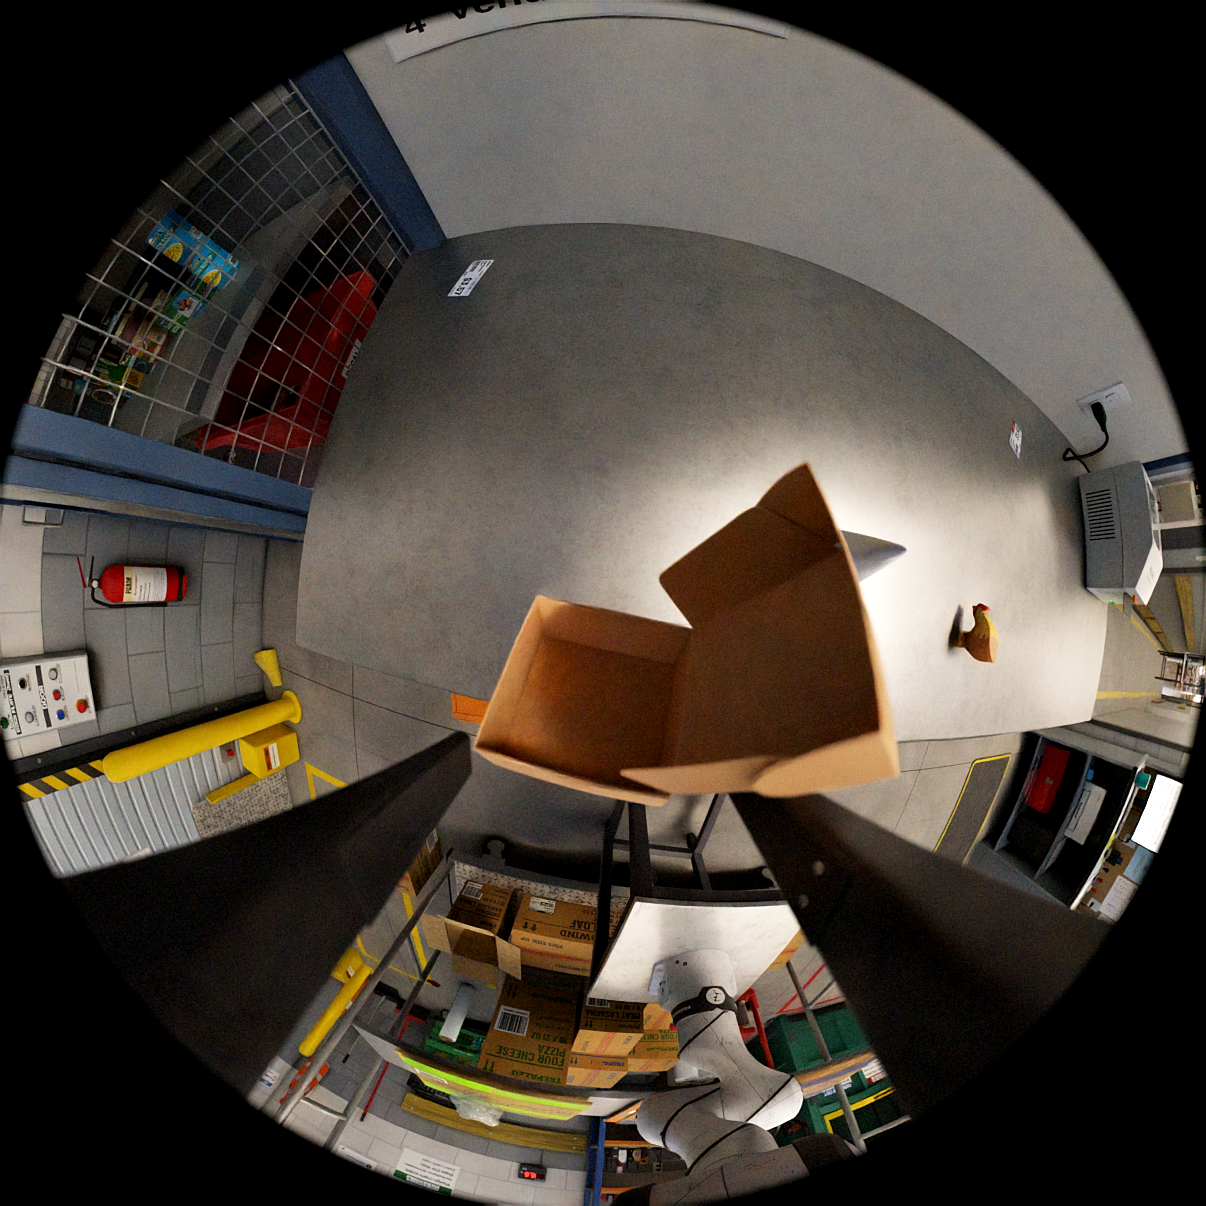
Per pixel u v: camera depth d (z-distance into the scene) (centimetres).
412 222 22.2
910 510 25.2
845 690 6.2
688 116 9.5
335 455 29.1
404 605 28.8
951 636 25.1
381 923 133.0
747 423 26.3
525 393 27.5
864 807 112.2
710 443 26.6
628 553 27.3
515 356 27.5
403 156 12.3
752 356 25.9
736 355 26.0
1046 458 21.8
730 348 26.1
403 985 137.0
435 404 28.1
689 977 38.0
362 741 126.7
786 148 10.2
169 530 67.9
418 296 28.0
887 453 25.2
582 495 27.4
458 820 124.5
